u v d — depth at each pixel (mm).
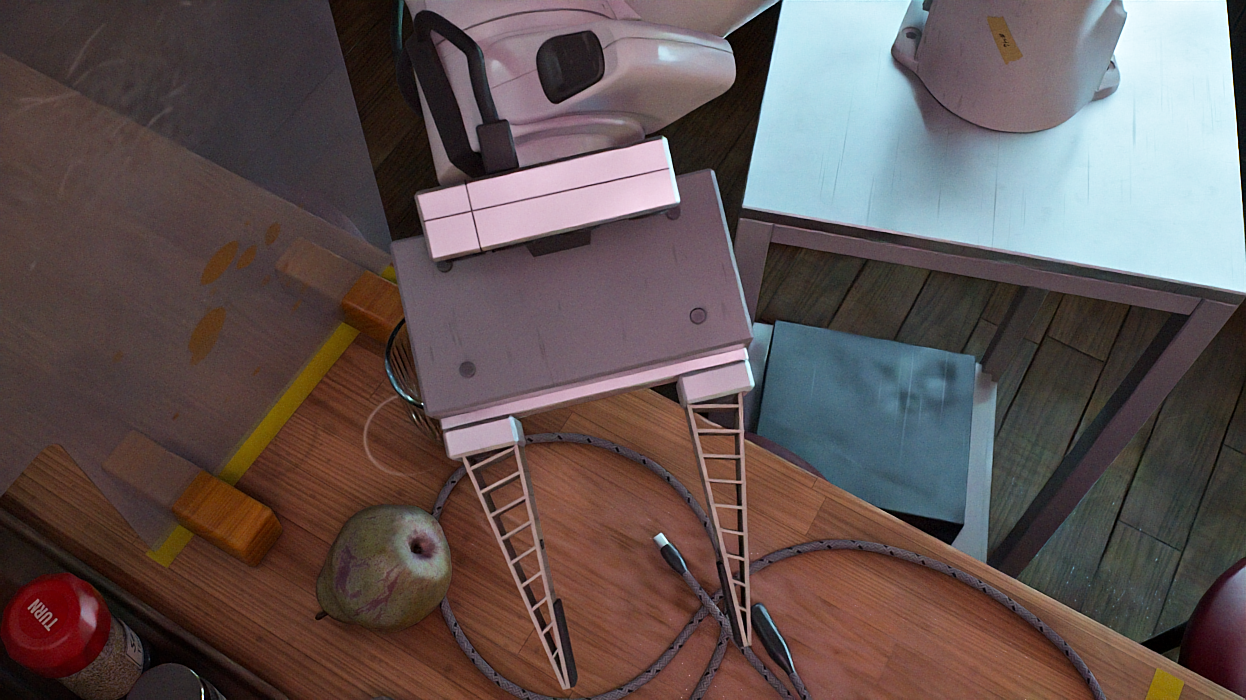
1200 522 1760
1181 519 1762
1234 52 1852
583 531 783
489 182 420
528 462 808
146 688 649
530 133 462
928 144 973
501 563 772
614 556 775
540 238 426
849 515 791
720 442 816
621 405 830
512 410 481
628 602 760
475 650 744
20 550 767
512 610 757
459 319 466
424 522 724
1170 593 1705
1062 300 1951
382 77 2179
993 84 954
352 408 827
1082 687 736
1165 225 934
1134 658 745
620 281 467
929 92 1001
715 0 516
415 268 469
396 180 2062
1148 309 1944
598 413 827
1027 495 1779
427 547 721
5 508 788
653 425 822
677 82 447
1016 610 755
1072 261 917
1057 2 881
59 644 621
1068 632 753
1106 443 1126
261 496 794
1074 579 1715
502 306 466
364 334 857
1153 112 992
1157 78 1011
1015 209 941
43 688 723
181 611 755
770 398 1572
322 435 817
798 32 1033
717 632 751
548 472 804
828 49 1024
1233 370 1888
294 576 767
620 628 751
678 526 786
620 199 423
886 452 1534
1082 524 1757
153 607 756
